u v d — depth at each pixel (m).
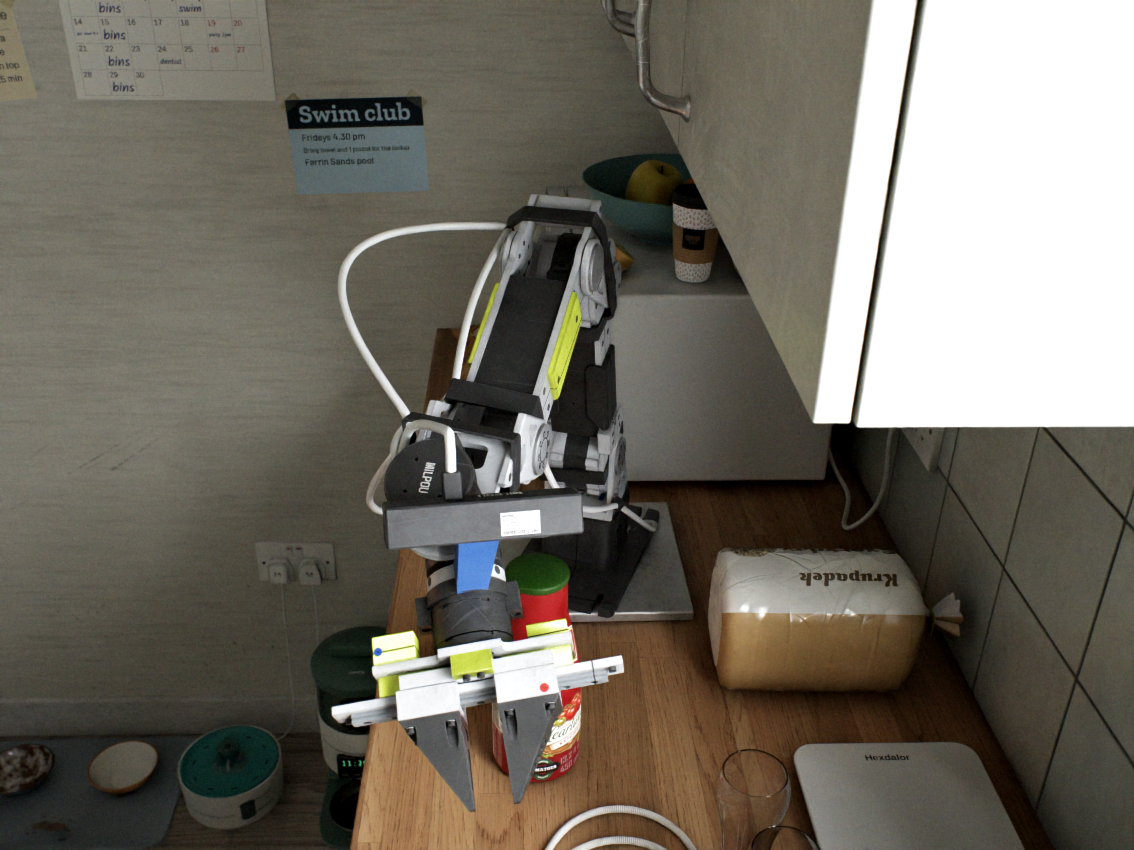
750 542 1.328
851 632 1.042
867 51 0.432
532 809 0.962
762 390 1.365
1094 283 0.479
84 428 1.955
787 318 0.558
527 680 0.751
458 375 0.871
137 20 1.629
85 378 1.909
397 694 0.753
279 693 2.260
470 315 0.905
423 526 0.676
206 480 2.014
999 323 0.487
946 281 0.477
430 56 1.671
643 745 1.031
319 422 1.964
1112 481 0.834
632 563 1.247
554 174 1.764
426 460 0.748
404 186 1.764
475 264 1.832
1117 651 0.828
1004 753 1.023
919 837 0.918
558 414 1.132
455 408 0.861
